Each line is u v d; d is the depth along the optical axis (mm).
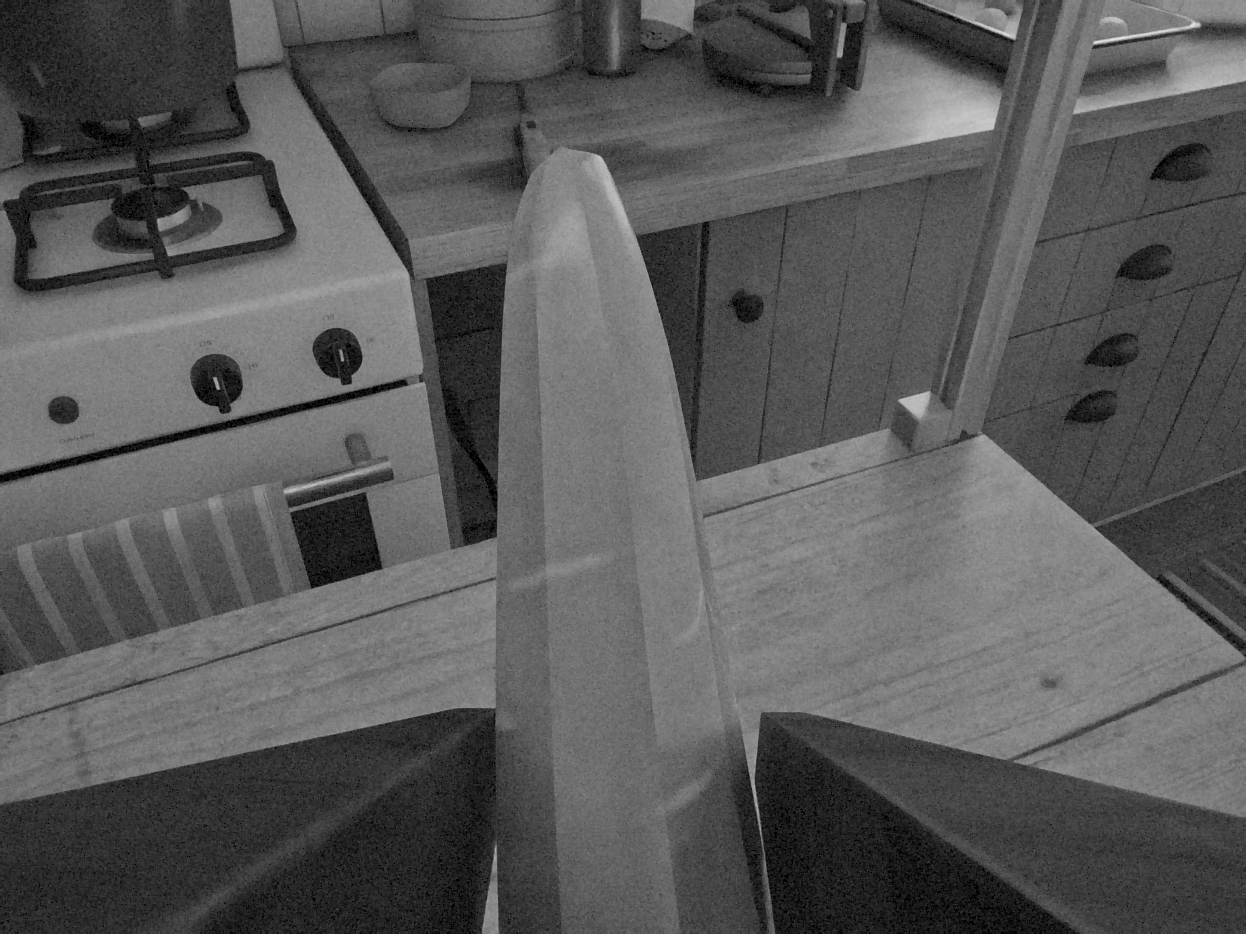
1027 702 513
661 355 112
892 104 1113
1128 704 512
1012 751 490
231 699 514
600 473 103
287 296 765
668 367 114
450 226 865
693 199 943
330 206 890
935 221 1152
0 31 879
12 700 514
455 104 1029
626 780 94
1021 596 572
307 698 515
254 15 1160
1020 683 523
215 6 957
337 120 1072
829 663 533
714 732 100
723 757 100
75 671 529
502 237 880
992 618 559
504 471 111
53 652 774
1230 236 1419
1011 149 573
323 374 815
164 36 913
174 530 762
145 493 803
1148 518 1916
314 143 1011
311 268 797
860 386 1267
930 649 541
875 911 59
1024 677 526
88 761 485
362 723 502
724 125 1061
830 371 1227
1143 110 1134
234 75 1019
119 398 753
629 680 97
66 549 737
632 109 1100
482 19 1128
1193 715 507
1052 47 521
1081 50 529
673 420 110
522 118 1028
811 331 1171
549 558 102
